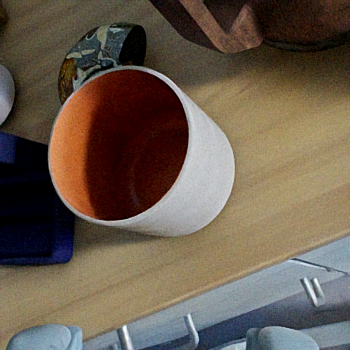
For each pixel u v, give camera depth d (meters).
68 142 0.270
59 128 0.261
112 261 0.320
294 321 1.092
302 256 0.383
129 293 0.312
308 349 0.094
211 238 0.299
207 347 1.151
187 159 0.226
